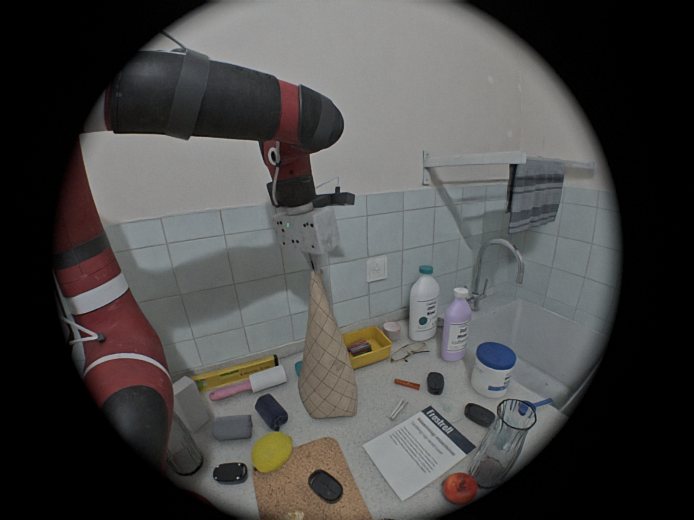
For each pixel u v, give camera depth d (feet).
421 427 1.803
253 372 2.446
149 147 1.803
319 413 1.929
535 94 3.050
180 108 0.742
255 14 1.811
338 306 2.894
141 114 0.692
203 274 2.221
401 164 2.744
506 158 1.929
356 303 2.986
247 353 2.592
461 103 2.859
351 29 2.149
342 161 2.470
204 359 2.420
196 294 2.239
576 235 2.982
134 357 0.977
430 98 2.674
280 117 0.973
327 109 1.105
